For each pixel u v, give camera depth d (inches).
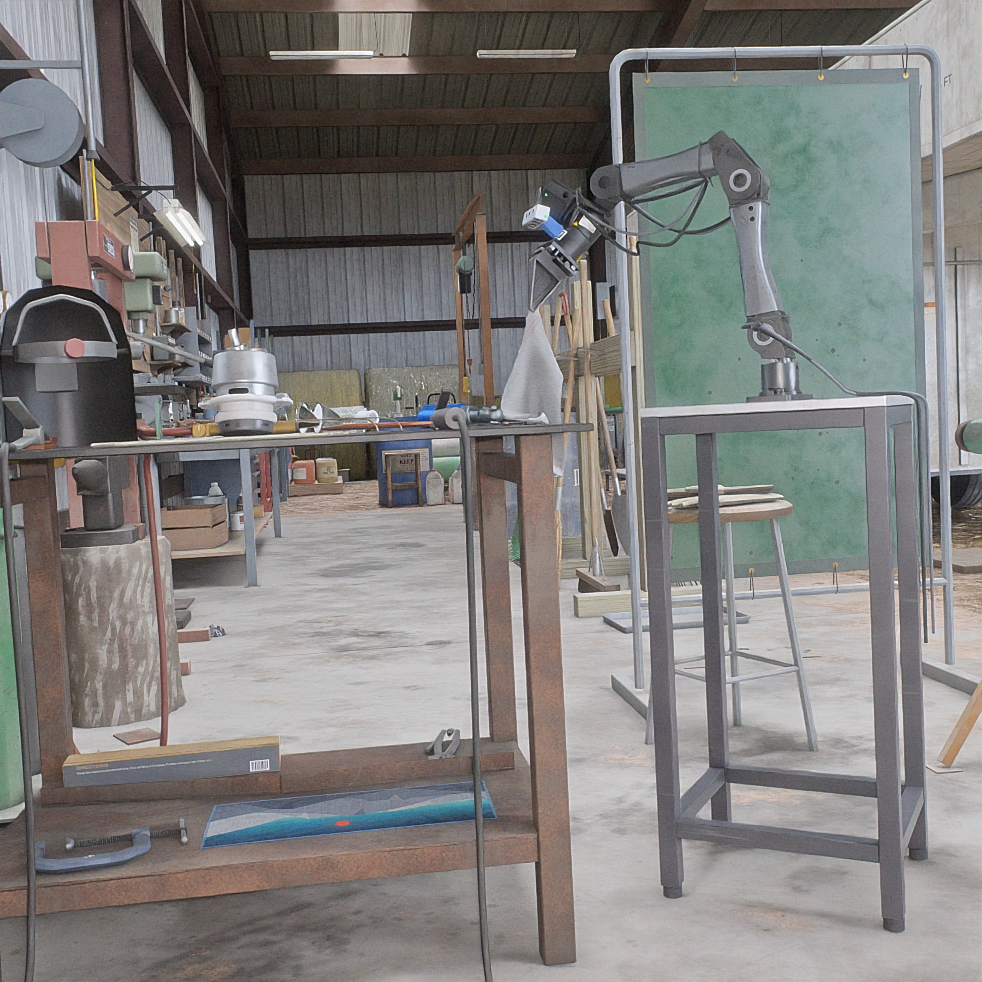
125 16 306.84
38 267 191.35
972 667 142.07
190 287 454.20
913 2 595.72
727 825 77.36
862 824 91.30
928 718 120.45
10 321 81.14
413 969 70.79
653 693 78.50
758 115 128.03
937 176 130.76
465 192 756.26
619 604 189.74
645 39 623.42
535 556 68.97
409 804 76.41
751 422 74.29
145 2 402.87
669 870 78.95
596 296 755.44
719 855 86.29
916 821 79.62
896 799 72.06
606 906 78.35
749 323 79.09
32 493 80.73
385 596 223.40
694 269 127.96
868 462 71.27
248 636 187.50
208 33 549.65
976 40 191.30
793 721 121.57
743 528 130.24
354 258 748.92
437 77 647.10
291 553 308.92
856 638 162.44
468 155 751.34
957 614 176.83
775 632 169.39
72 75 274.12
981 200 220.74
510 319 756.54
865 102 129.58
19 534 109.60
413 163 746.91
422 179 752.16
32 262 225.74
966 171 223.06
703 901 78.44
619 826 93.24
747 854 86.24
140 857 69.57
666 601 77.70
